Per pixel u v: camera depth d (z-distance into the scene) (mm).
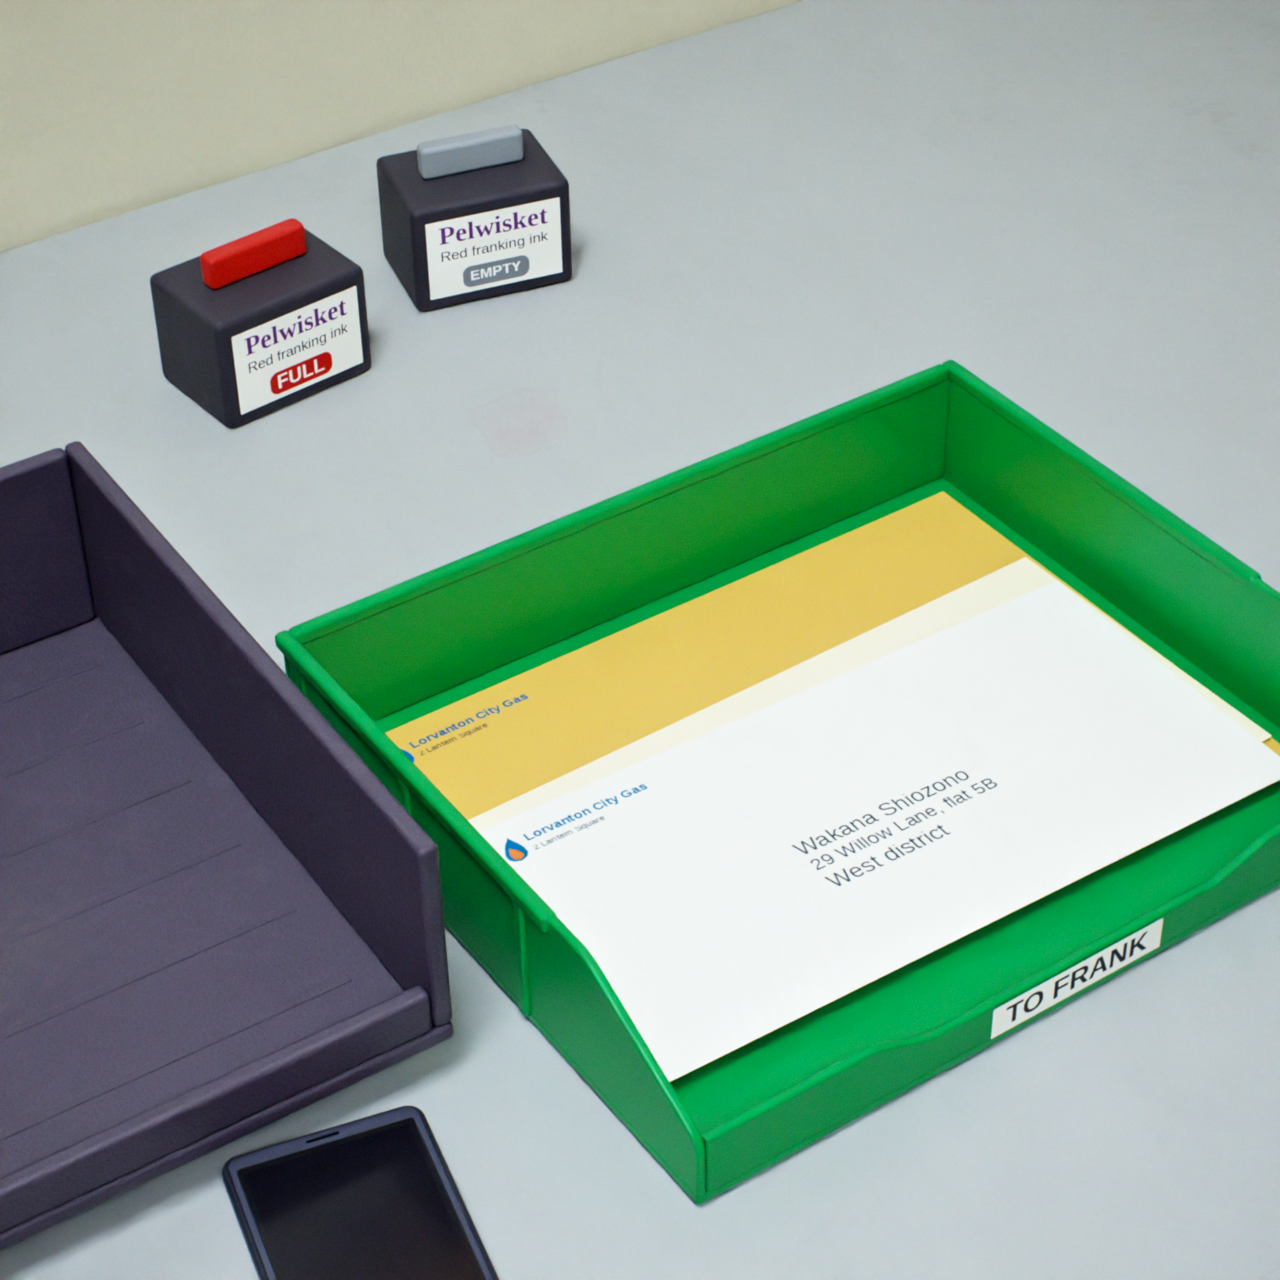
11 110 1049
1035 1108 722
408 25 1130
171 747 806
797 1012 732
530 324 1026
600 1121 720
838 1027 737
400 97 1146
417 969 711
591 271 1055
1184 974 759
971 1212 695
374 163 1124
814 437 887
